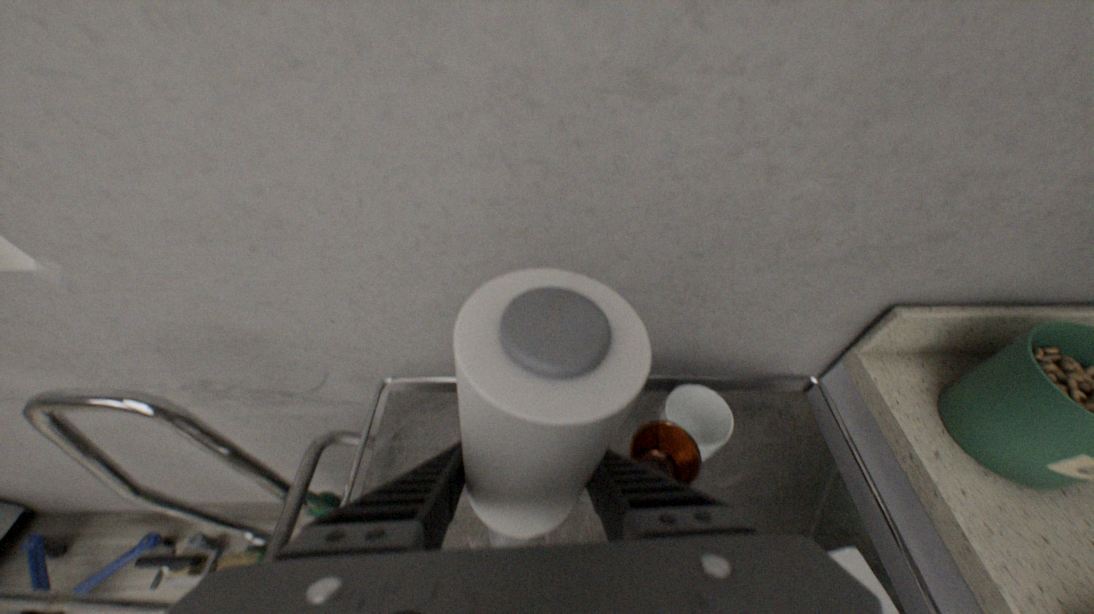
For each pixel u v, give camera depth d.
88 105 0.292
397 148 0.319
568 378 0.093
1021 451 0.388
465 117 0.301
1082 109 0.300
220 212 0.366
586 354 0.094
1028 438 0.378
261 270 0.424
